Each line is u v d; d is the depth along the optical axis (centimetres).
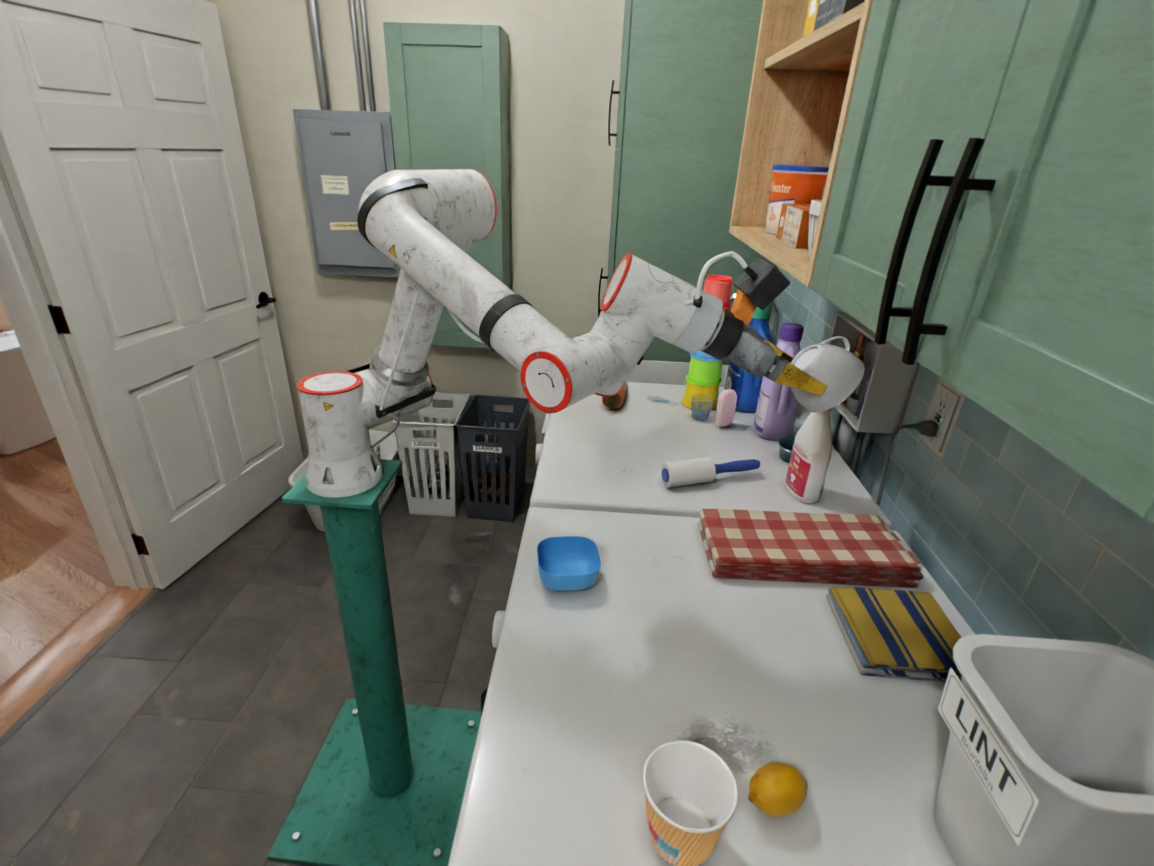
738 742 68.7
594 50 224.0
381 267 256.7
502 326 74.0
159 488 219.2
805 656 80.9
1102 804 42.1
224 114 226.3
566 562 96.4
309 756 168.7
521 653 79.7
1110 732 56.6
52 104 167.5
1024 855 49.3
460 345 257.7
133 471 207.7
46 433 331.1
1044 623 83.2
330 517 118.0
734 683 76.4
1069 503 80.1
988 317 50.8
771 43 134.7
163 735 173.1
